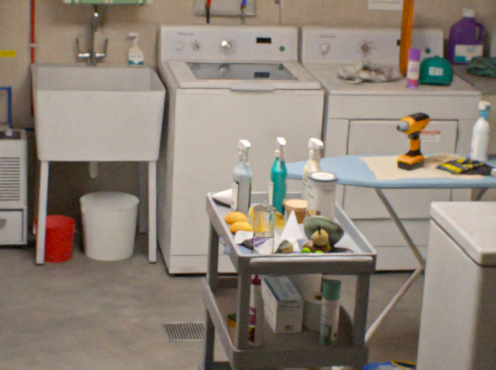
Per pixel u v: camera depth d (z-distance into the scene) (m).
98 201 6.710
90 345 5.582
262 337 4.418
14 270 6.361
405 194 6.418
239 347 4.291
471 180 5.046
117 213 6.468
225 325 4.471
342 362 4.355
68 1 6.369
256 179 6.285
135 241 6.839
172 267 6.337
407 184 4.989
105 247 6.522
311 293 4.625
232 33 6.684
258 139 6.229
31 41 6.686
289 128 6.241
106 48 6.729
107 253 6.533
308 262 4.124
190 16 6.820
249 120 6.195
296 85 6.190
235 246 4.264
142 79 6.744
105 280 6.297
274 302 4.527
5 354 5.455
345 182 4.996
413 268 6.564
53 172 6.928
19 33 6.691
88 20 6.734
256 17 6.883
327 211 4.534
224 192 4.767
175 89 6.127
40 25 6.698
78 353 5.500
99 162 6.957
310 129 6.261
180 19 6.816
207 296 4.765
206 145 6.193
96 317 5.869
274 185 4.671
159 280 6.333
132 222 6.552
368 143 6.309
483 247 4.408
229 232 4.392
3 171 6.468
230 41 6.659
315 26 6.809
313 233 4.345
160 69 6.642
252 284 4.384
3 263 6.443
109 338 5.660
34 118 6.624
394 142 6.331
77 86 6.693
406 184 4.988
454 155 5.290
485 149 5.297
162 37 6.621
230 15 6.856
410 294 6.327
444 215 4.731
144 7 6.765
